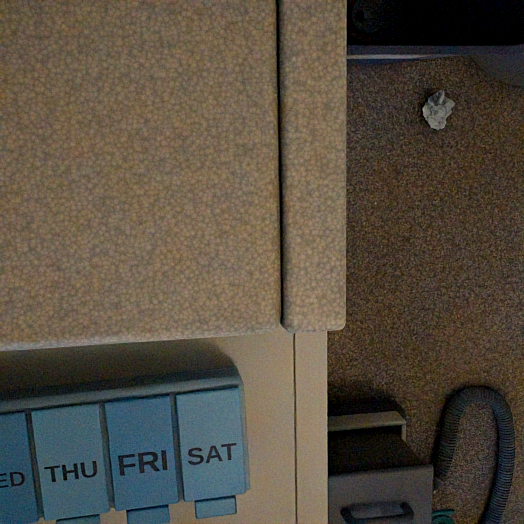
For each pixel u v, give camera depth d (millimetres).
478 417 1270
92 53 182
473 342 1240
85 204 188
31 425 299
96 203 189
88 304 194
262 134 193
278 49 193
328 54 192
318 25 190
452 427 1229
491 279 1224
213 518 321
